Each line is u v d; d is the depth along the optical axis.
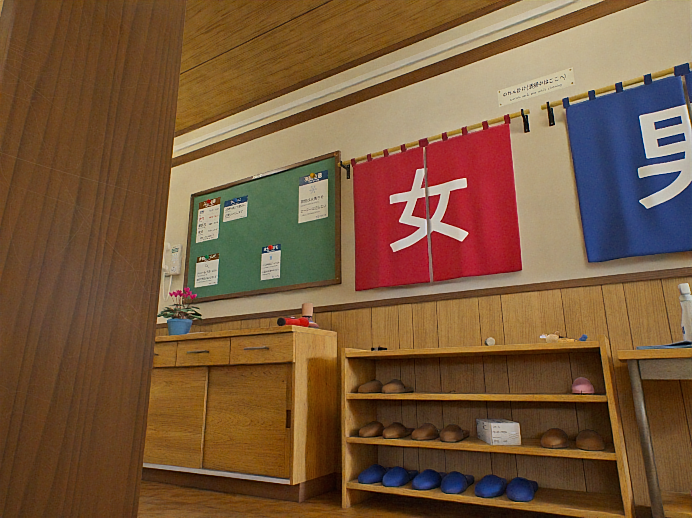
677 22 1.973
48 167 0.345
